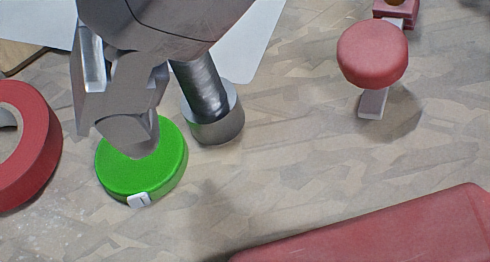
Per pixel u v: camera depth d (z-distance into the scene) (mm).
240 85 454
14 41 505
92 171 444
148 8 207
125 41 217
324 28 462
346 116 428
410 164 405
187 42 223
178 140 430
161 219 419
